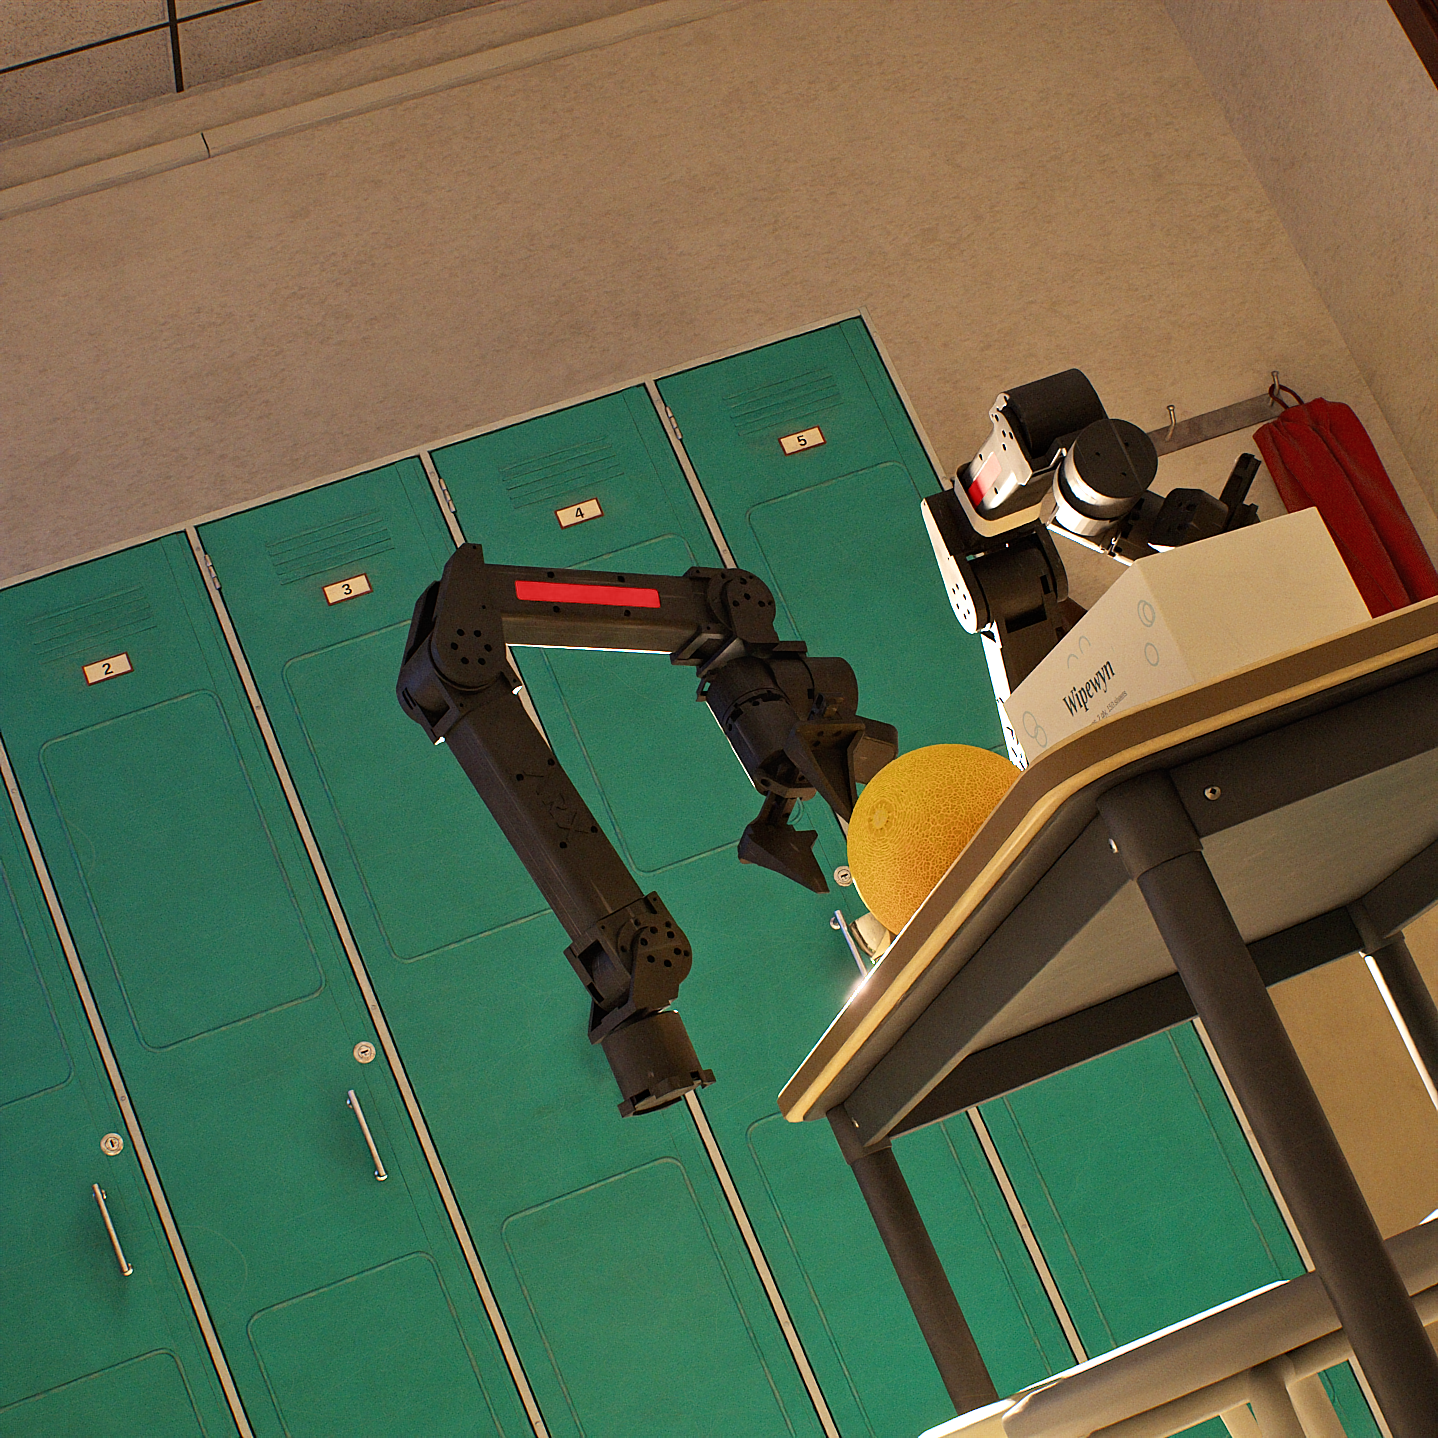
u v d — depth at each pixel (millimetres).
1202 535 1905
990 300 4321
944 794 1823
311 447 4085
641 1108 1972
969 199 4378
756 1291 3225
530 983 3312
